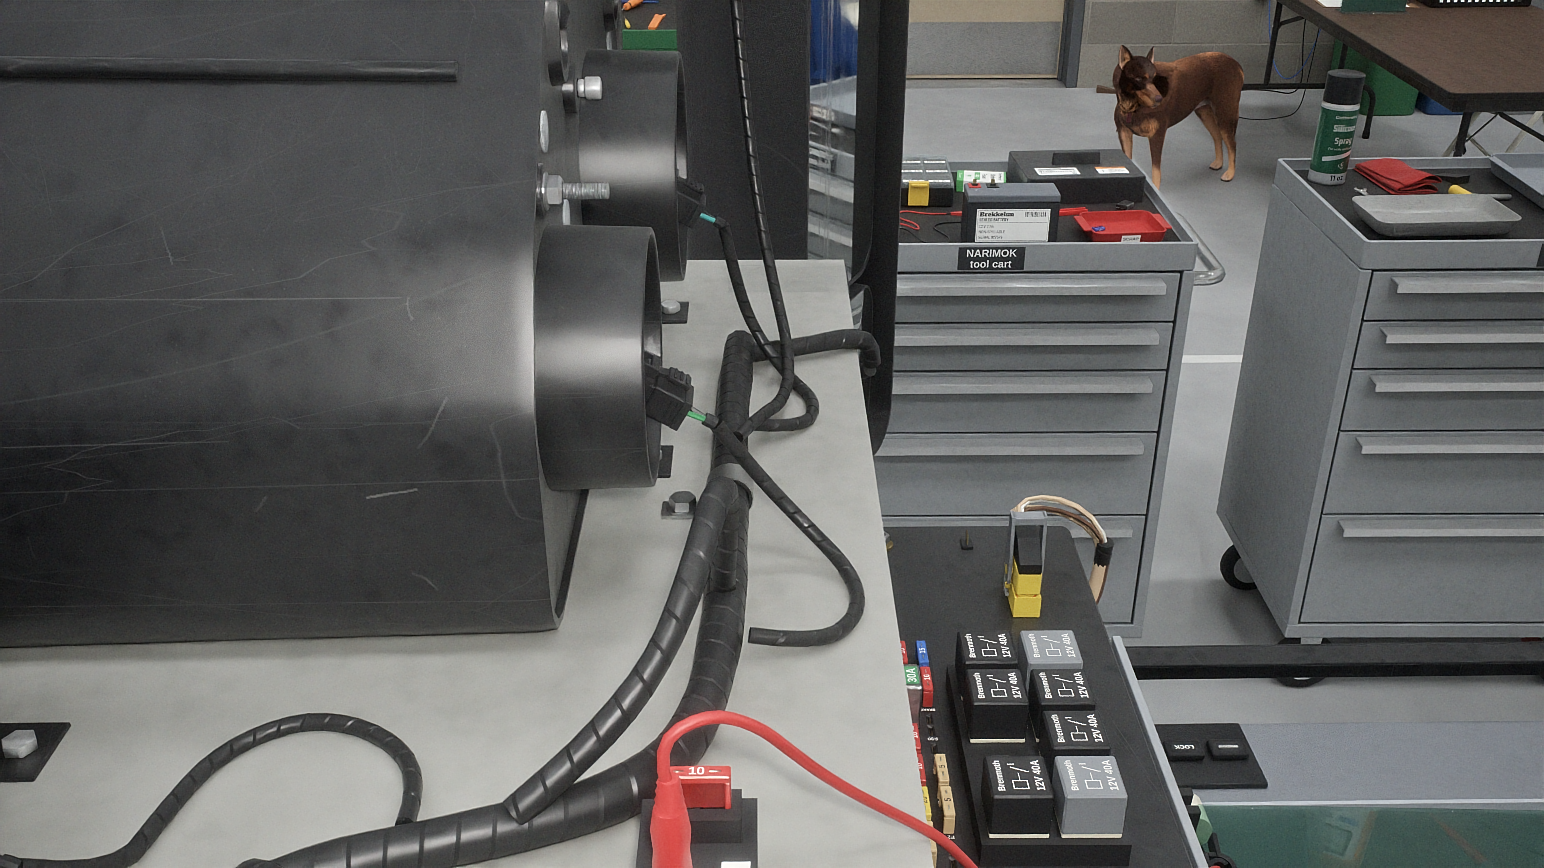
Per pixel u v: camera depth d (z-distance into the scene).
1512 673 1.270
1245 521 2.955
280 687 0.512
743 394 0.685
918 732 0.713
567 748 0.434
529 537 0.500
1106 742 0.679
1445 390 2.464
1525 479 2.586
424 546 0.500
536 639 0.537
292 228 0.477
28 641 0.522
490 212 0.480
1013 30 6.982
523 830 0.430
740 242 1.064
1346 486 2.588
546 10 0.525
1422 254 2.381
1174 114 5.360
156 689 0.512
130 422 0.475
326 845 0.419
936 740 0.726
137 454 0.479
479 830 0.427
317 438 0.478
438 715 0.498
